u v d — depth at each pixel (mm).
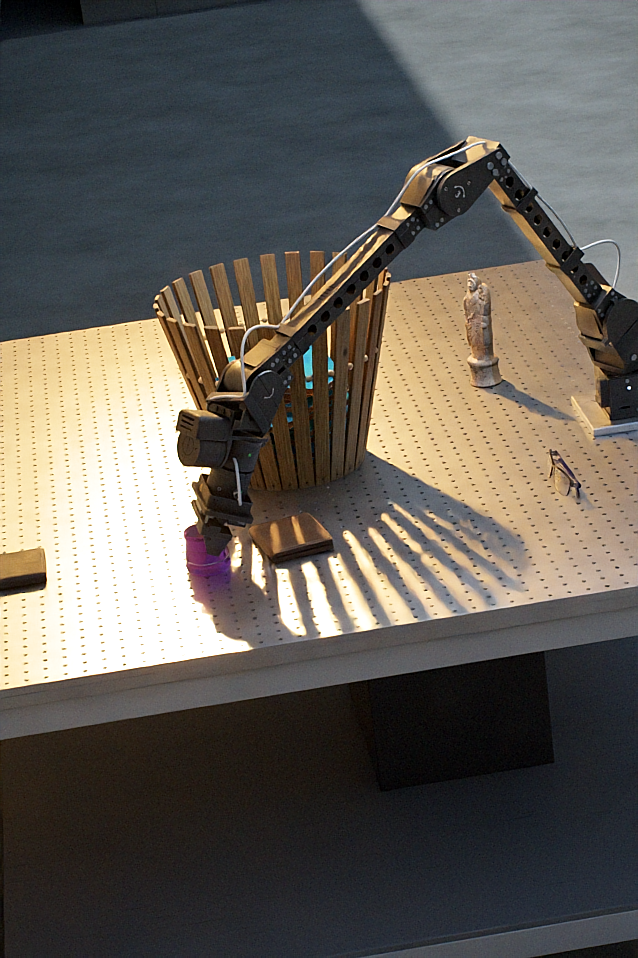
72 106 9357
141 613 3281
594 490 3484
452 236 7194
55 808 3807
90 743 3993
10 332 6850
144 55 10062
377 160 8089
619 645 4092
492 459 3637
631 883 3413
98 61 10061
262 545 3411
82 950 3422
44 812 3799
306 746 3896
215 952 3377
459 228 7260
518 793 3680
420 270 6927
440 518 3457
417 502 3520
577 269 3590
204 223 7638
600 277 4379
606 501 3442
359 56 9565
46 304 7052
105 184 8222
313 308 3342
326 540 3393
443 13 10124
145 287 7090
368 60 9481
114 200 8019
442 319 4259
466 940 3355
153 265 7284
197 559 3357
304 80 9296
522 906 3392
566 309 4229
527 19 9823
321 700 4036
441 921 3382
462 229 7247
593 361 3719
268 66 9594
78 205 8014
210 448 3273
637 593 3182
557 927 3365
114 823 3741
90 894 3558
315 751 3877
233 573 3367
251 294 3776
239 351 3482
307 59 9627
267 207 7721
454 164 3472
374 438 3773
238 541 3467
